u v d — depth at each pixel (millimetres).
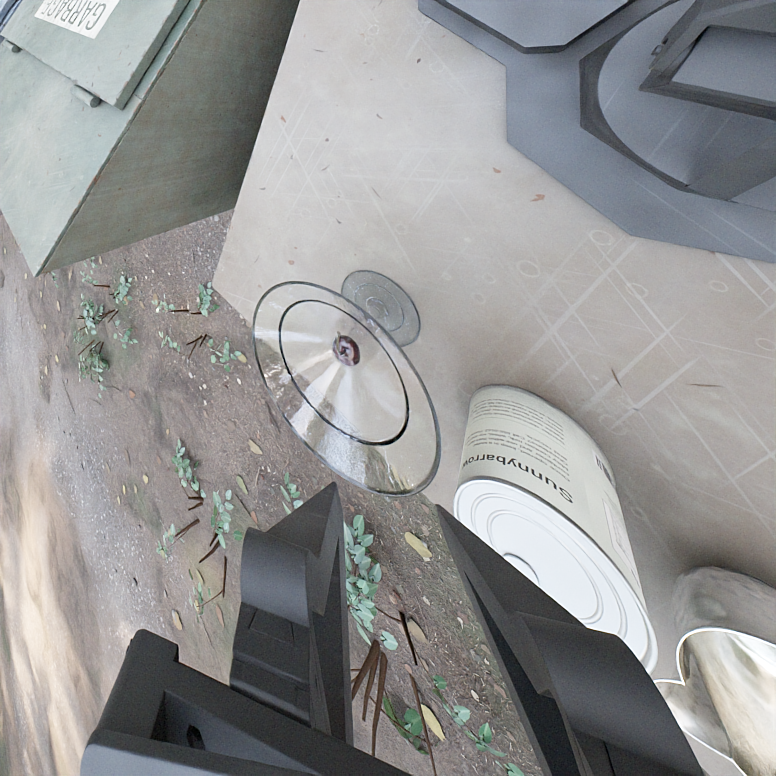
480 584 104
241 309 473
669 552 221
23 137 616
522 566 199
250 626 91
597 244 250
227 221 1608
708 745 175
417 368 324
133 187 512
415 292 328
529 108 273
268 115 458
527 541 199
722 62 146
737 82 143
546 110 266
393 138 349
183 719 79
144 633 93
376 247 355
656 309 230
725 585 189
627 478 235
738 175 162
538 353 268
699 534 214
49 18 731
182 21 491
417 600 1012
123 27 536
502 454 224
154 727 76
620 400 238
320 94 408
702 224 214
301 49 429
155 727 77
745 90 141
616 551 183
